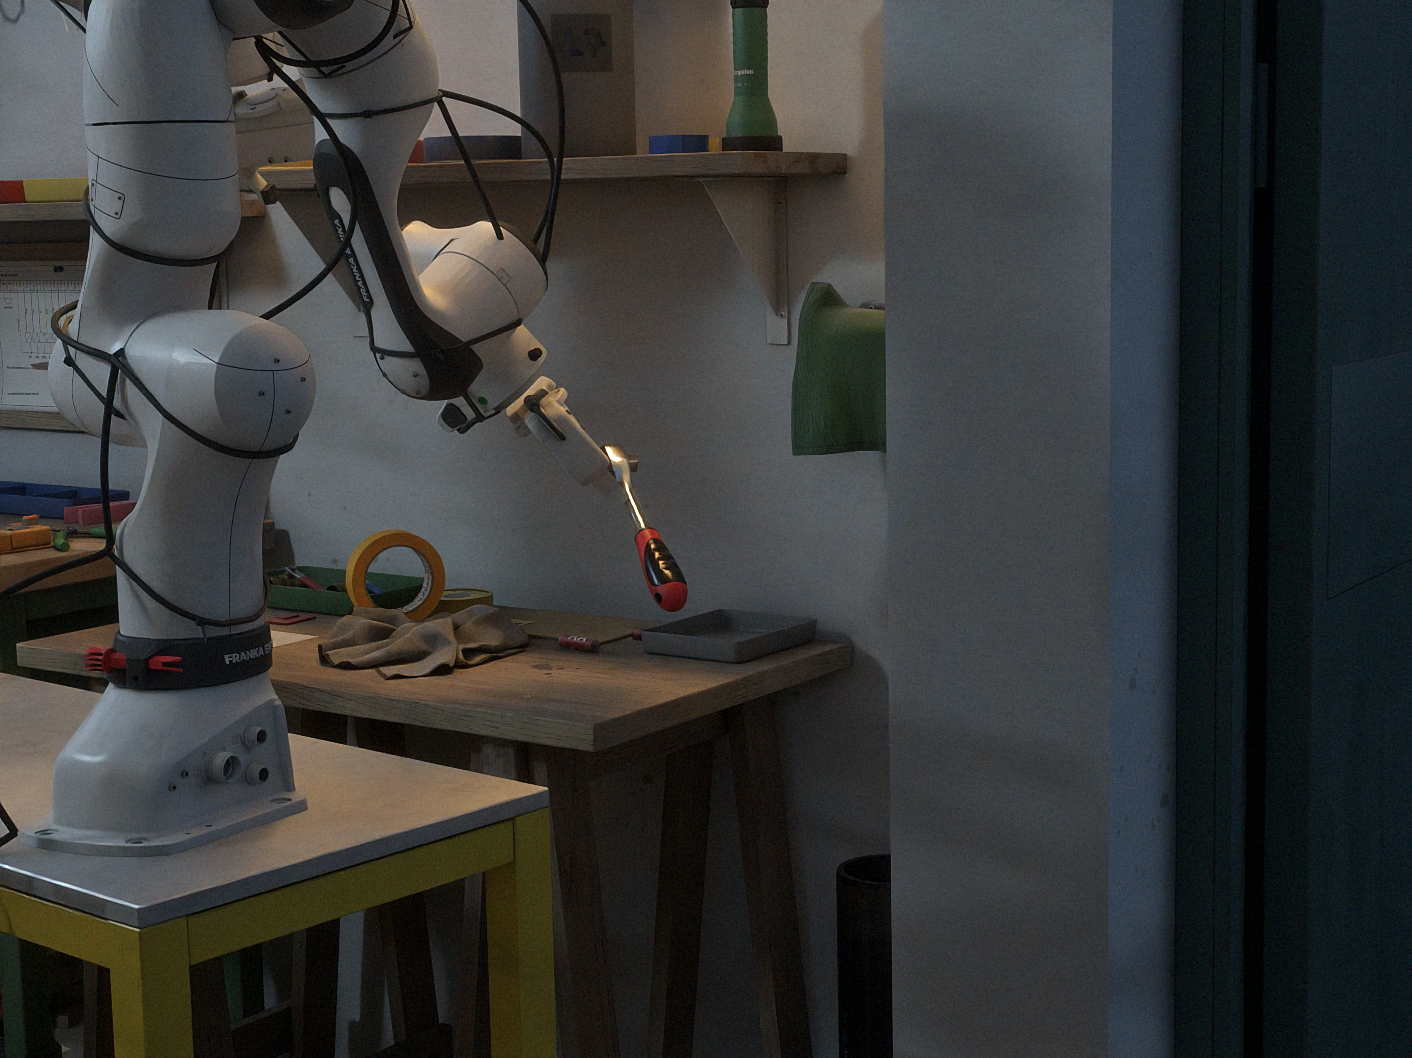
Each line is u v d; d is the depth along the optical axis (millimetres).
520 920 1772
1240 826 1867
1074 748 1777
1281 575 1883
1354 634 1979
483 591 2648
